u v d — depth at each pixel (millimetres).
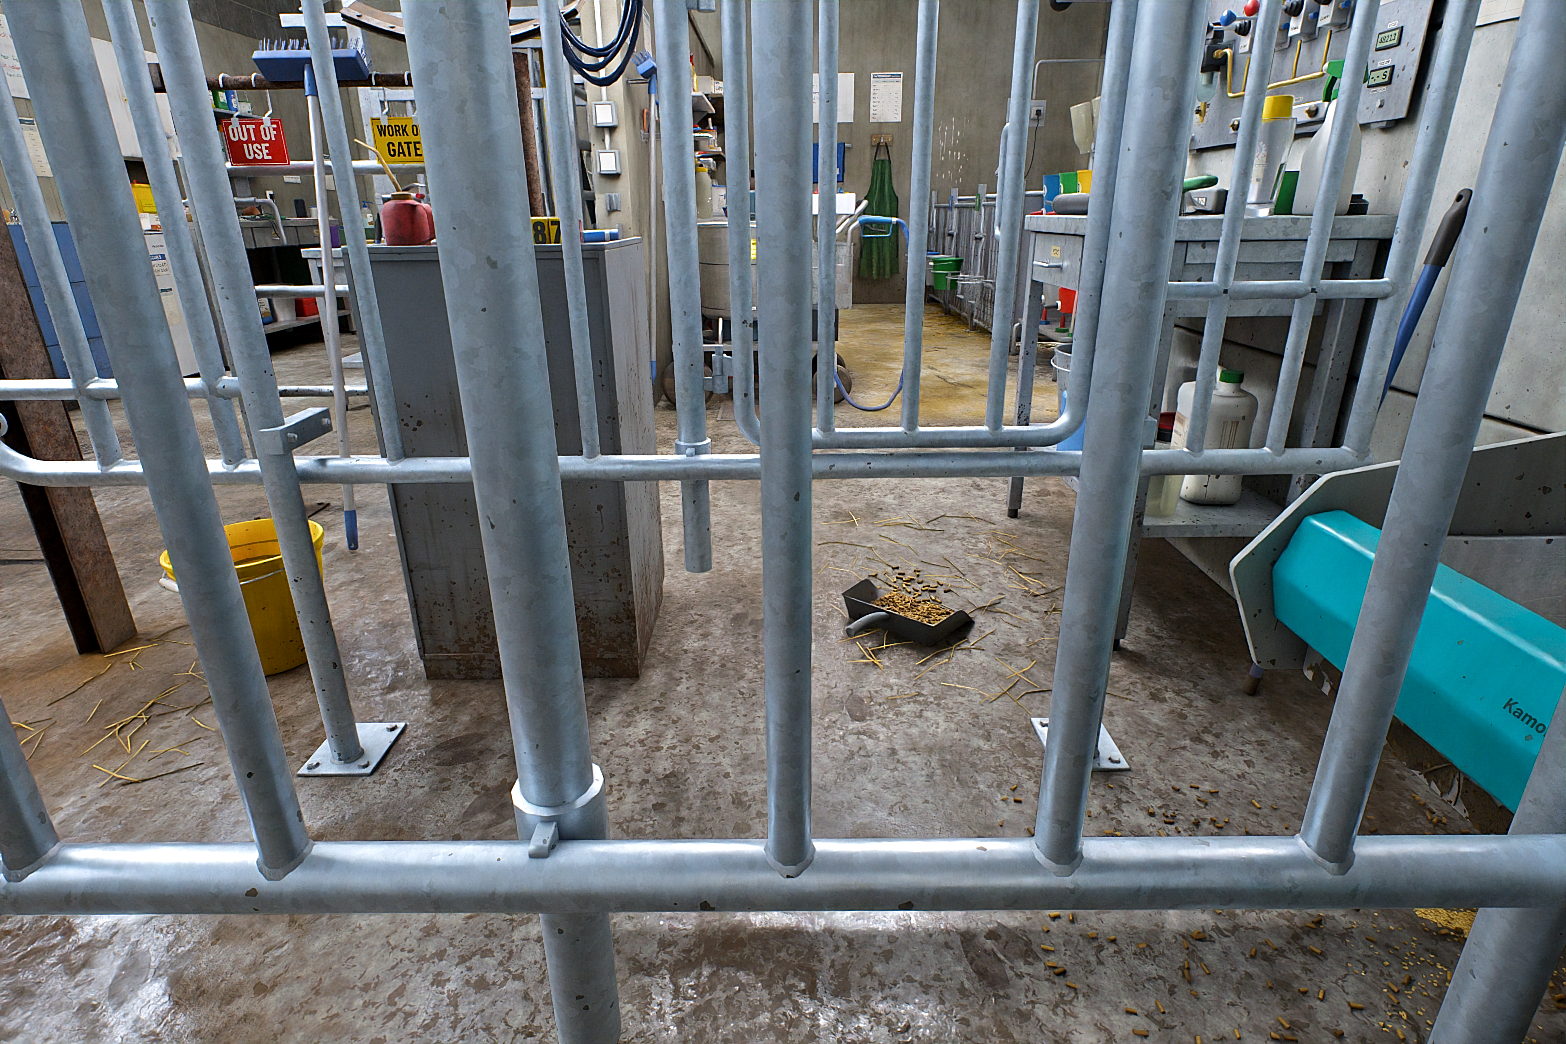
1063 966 1044
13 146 1152
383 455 1541
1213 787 1370
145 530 2563
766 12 335
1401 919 1113
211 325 1251
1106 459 402
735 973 1047
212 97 5724
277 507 1276
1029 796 1355
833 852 500
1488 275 371
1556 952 566
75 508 1762
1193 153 2163
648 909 496
